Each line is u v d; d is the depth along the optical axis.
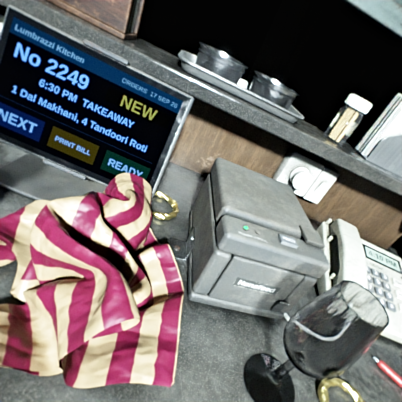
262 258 0.304
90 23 0.411
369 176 0.521
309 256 0.316
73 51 0.352
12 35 0.343
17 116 0.361
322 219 0.725
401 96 0.510
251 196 0.364
